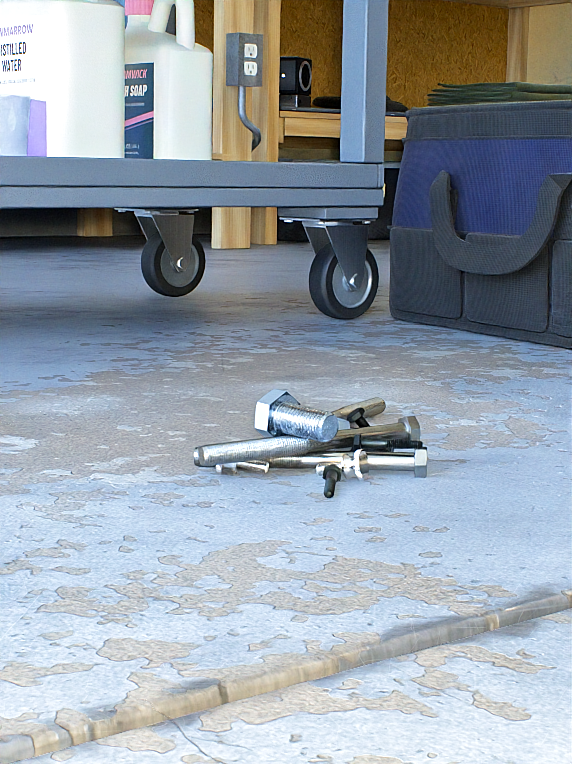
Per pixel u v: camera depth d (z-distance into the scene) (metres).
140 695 0.508
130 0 1.835
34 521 0.752
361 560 0.689
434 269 1.695
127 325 1.684
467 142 1.644
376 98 1.726
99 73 1.643
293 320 1.774
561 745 0.470
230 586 0.642
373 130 1.729
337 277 1.771
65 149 1.632
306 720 0.487
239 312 1.860
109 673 0.529
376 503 0.807
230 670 0.535
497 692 0.517
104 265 2.688
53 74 1.620
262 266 2.741
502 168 1.591
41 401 1.133
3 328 1.630
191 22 1.778
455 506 0.803
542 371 1.358
